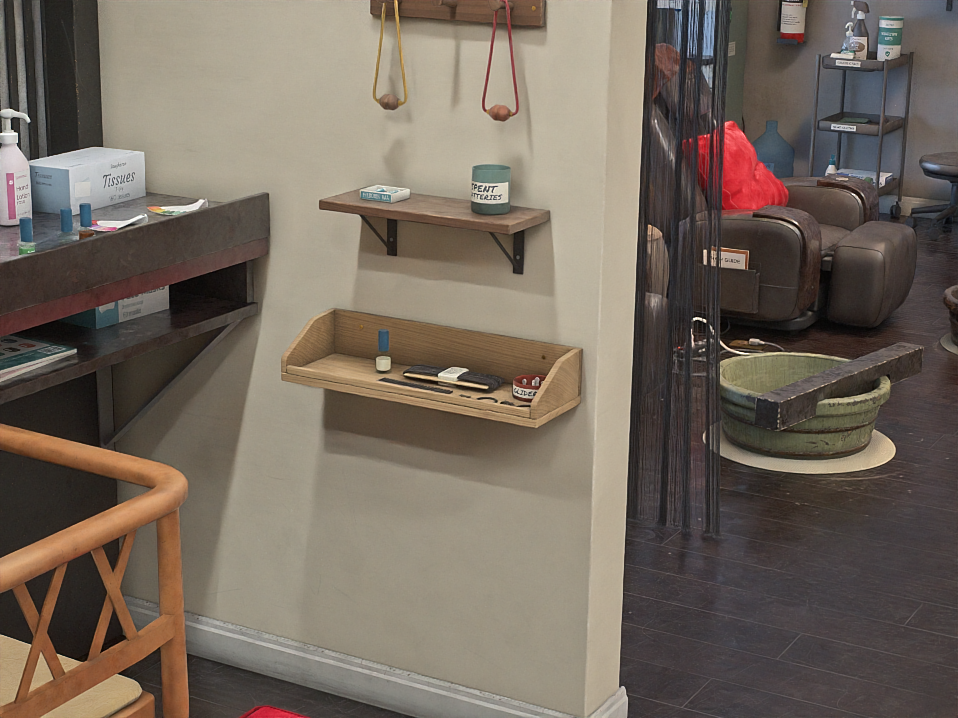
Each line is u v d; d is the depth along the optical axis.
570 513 3.270
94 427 3.690
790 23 8.336
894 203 8.411
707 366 4.373
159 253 3.157
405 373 3.277
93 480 3.712
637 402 4.483
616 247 3.164
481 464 3.340
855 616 4.032
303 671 3.650
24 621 3.594
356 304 3.395
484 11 3.103
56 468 3.608
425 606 3.478
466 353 3.286
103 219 3.299
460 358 3.294
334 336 3.422
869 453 5.100
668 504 4.691
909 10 8.185
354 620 3.572
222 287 3.493
